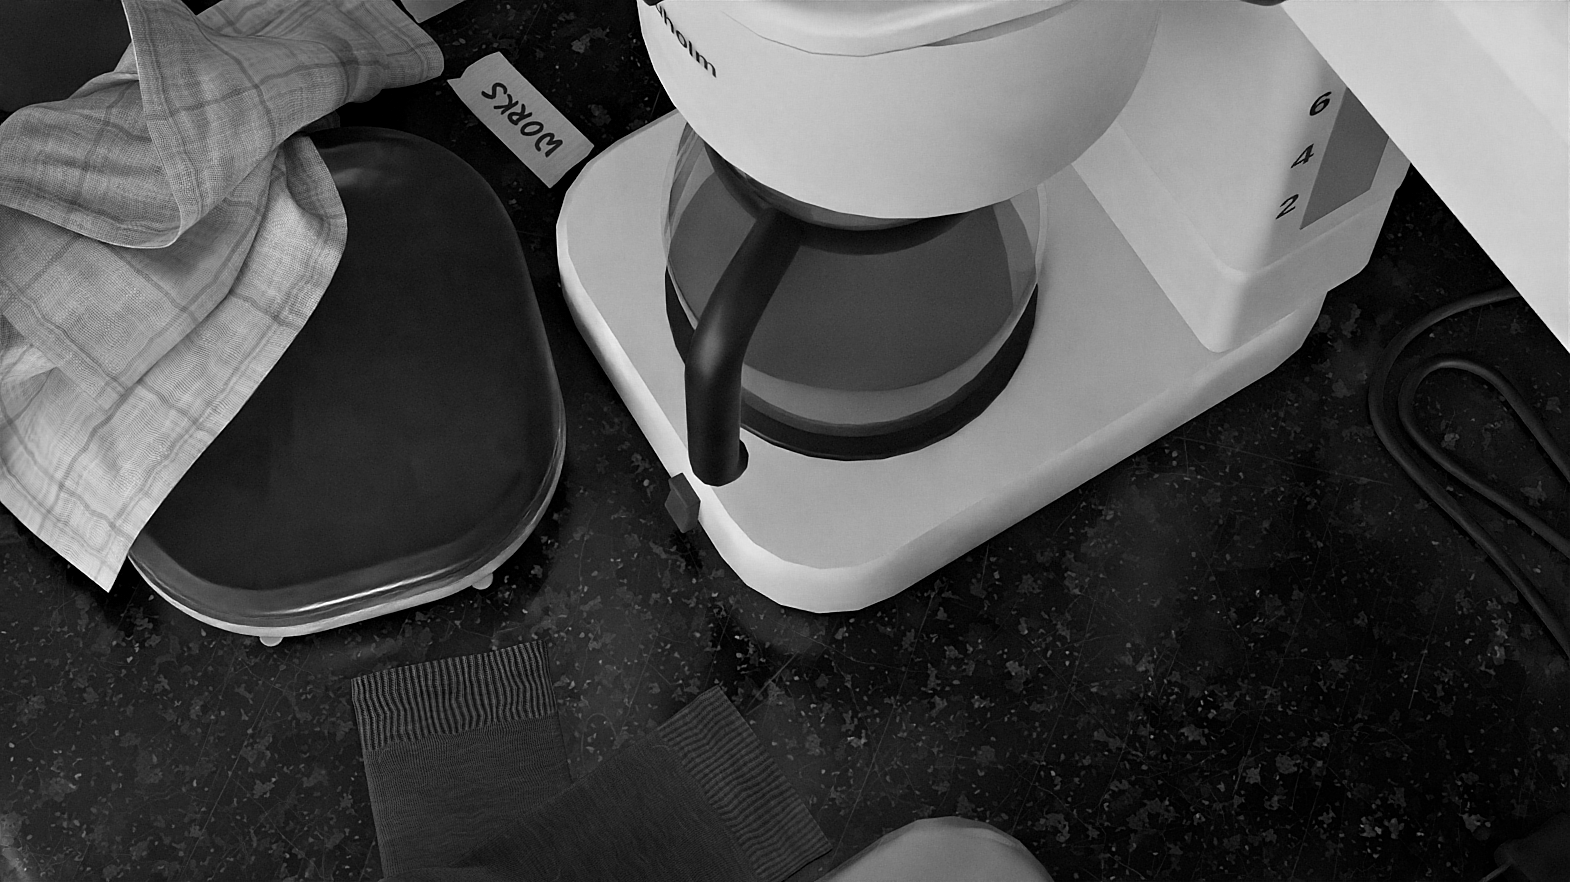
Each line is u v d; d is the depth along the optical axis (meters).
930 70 0.760
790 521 0.990
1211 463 1.042
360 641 1.015
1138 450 1.033
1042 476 1.000
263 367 1.002
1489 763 0.998
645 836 0.984
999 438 1.002
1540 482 1.040
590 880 0.977
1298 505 1.036
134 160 1.015
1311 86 0.852
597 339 1.026
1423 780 0.996
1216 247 0.954
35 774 0.995
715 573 1.025
